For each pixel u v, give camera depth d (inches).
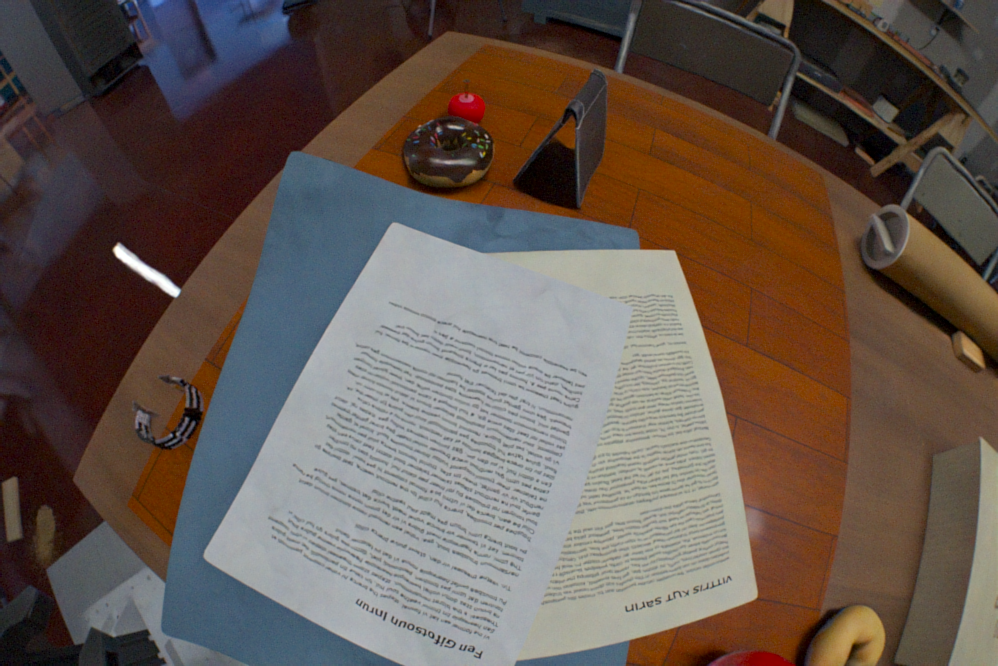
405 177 13.93
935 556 7.20
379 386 10.43
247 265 12.16
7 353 38.06
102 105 71.78
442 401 10.31
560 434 10.02
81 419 35.56
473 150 12.92
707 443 10.00
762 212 14.35
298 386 10.30
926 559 7.56
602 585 8.37
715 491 9.42
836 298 12.62
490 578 8.40
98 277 45.23
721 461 9.78
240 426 9.70
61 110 75.77
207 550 7.56
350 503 9.05
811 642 6.92
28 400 35.35
